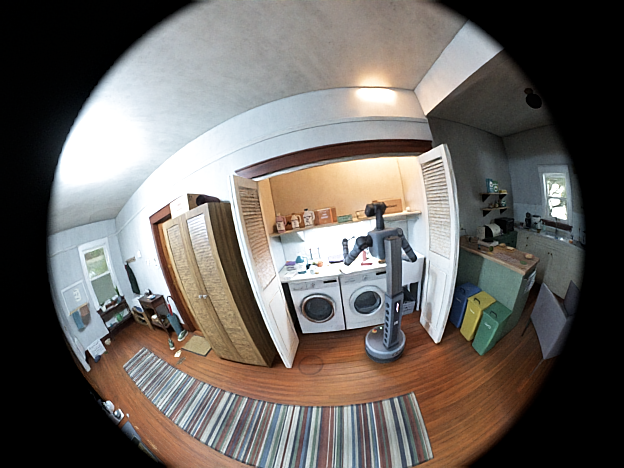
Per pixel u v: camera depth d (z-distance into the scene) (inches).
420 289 74.71
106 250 59.64
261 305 48.91
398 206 73.46
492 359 23.07
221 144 52.83
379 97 43.38
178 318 79.97
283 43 18.76
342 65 30.66
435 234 49.82
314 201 86.06
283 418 31.06
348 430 24.57
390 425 22.36
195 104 31.44
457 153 62.73
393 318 45.63
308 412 33.56
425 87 32.27
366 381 43.14
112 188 37.55
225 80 27.16
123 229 71.71
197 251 45.24
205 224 42.57
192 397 31.79
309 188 84.73
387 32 12.69
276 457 14.89
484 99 23.51
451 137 60.79
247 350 53.40
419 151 46.55
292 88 41.49
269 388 44.82
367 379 43.94
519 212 54.14
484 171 61.30
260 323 60.49
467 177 65.15
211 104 35.83
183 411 22.50
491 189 57.17
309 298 70.70
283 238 92.07
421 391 30.36
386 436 18.81
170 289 73.07
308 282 70.78
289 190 85.84
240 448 15.69
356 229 87.35
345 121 47.38
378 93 42.88
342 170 81.02
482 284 45.38
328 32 15.81
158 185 59.37
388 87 41.34
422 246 69.51
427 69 24.02
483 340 29.91
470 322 40.42
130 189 55.19
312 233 89.98
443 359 38.61
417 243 74.64
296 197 86.38
